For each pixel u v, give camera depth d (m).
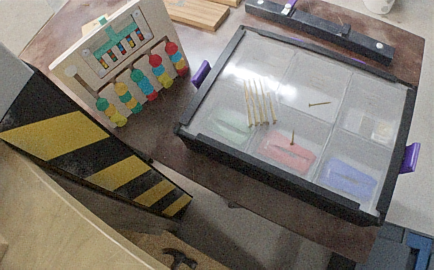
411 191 1.010
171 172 1.227
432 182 1.003
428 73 1.206
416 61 0.569
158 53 0.563
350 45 0.594
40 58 0.796
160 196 0.853
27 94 0.328
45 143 0.389
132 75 0.540
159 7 0.480
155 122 0.615
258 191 0.517
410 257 0.666
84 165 0.492
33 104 0.343
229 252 1.052
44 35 0.846
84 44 0.426
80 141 0.460
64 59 0.417
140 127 0.616
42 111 0.362
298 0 0.700
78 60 0.438
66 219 0.279
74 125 0.433
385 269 0.644
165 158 0.576
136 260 0.250
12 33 1.676
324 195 0.408
